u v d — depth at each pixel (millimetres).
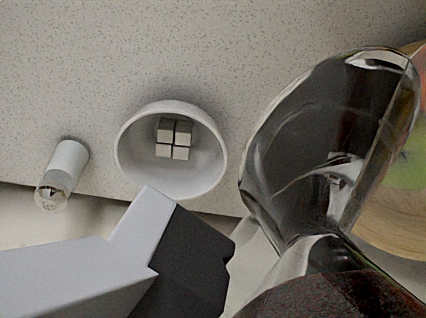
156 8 393
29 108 463
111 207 554
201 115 409
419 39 397
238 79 432
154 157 476
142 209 53
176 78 434
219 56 418
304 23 395
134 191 527
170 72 431
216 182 445
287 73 425
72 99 454
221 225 560
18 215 519
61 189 427
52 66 432
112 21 401
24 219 516
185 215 58
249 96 443
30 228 507
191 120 454
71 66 431
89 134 480
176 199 462
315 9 386
